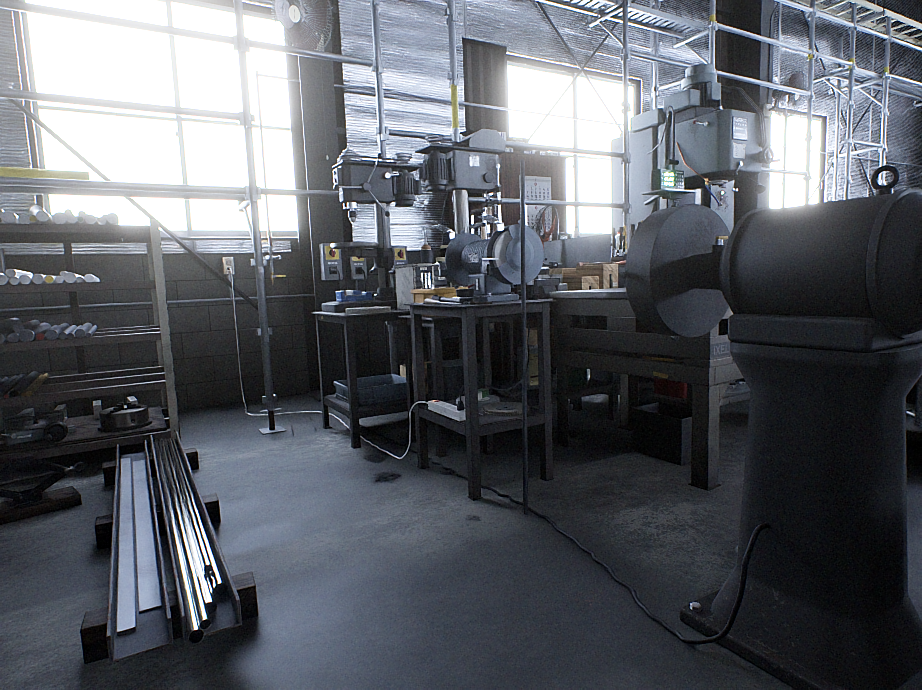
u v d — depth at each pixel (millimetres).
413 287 3294
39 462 2445
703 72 5081
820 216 1210
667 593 1639
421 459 2796
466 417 2367
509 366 3872
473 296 2583
